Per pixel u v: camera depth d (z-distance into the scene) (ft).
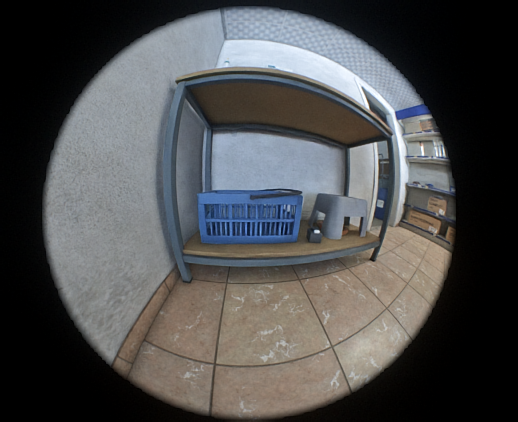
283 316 0.943
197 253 1.298
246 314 0.991
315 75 1.674
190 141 1.715
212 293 1.254
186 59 0.581
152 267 0.931
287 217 1.904
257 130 2.295
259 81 0.799
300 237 1.748
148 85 0.405
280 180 2.609
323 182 2.637
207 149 2.200
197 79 0.711
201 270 1.670
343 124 1.399
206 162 2.272
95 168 0.287
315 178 2.609
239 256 1.318
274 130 2.190
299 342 0.602
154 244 1.025
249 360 0.472
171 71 0.537
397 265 1.047
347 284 1.196
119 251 0.538
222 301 1.149
